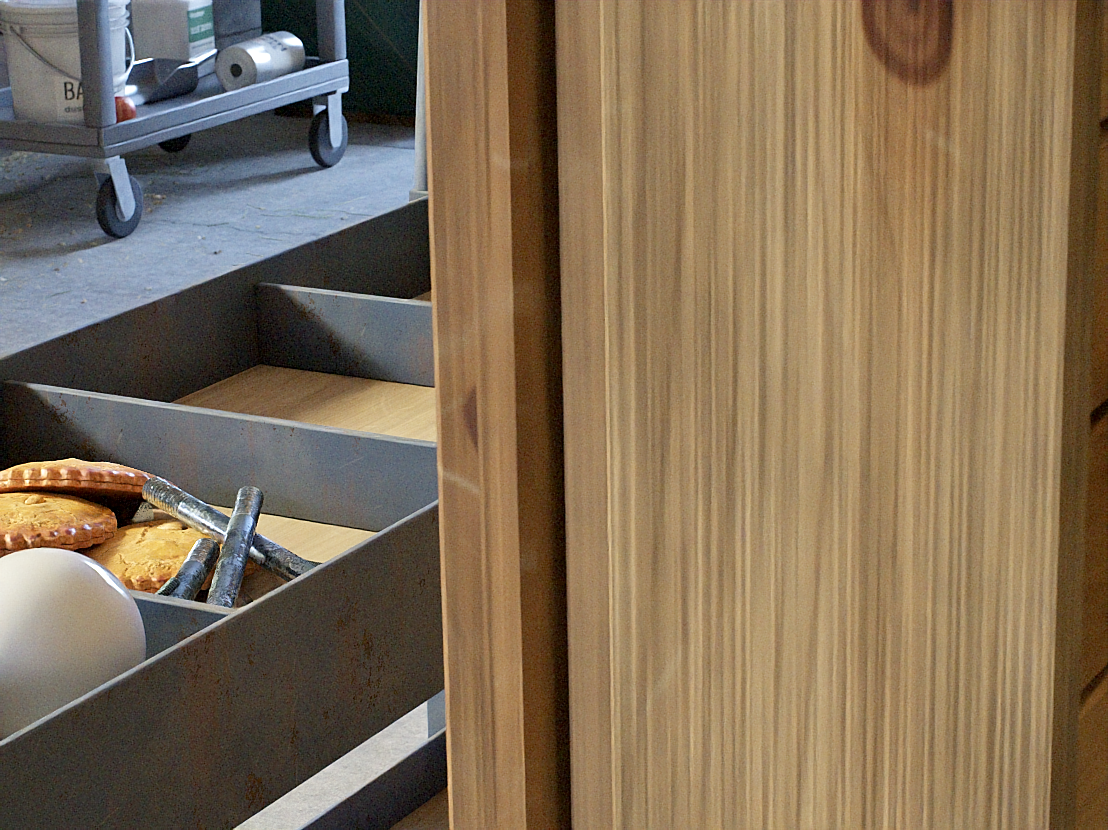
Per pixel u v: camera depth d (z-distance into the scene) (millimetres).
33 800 1216
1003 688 813
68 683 1301
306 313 2010
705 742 867
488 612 894
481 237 859
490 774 910
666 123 818
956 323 791
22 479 1635
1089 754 857
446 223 864
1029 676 808
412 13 6309
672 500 850
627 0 814
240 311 2015
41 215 5611
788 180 804
